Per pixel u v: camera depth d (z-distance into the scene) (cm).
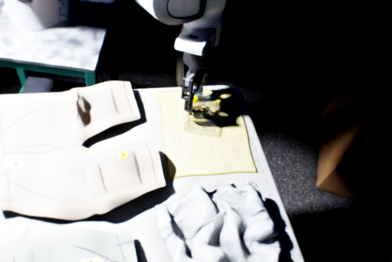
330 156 168.6
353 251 158.1
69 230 67.6
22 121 80.8
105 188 71.8
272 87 210.9
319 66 226.8
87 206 70.9
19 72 148.8
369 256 158.0
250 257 70.9
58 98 86.9
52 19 103.1
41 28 102.5
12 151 75.4
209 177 82.9
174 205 74.9
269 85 211.5
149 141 86.0
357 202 173.5
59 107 85.8
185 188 80.2
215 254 67.3
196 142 88.0
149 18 229.5
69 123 83.1
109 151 78.7
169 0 68.7
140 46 199.0
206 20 76.1
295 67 225.0
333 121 180.2
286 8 237.5
